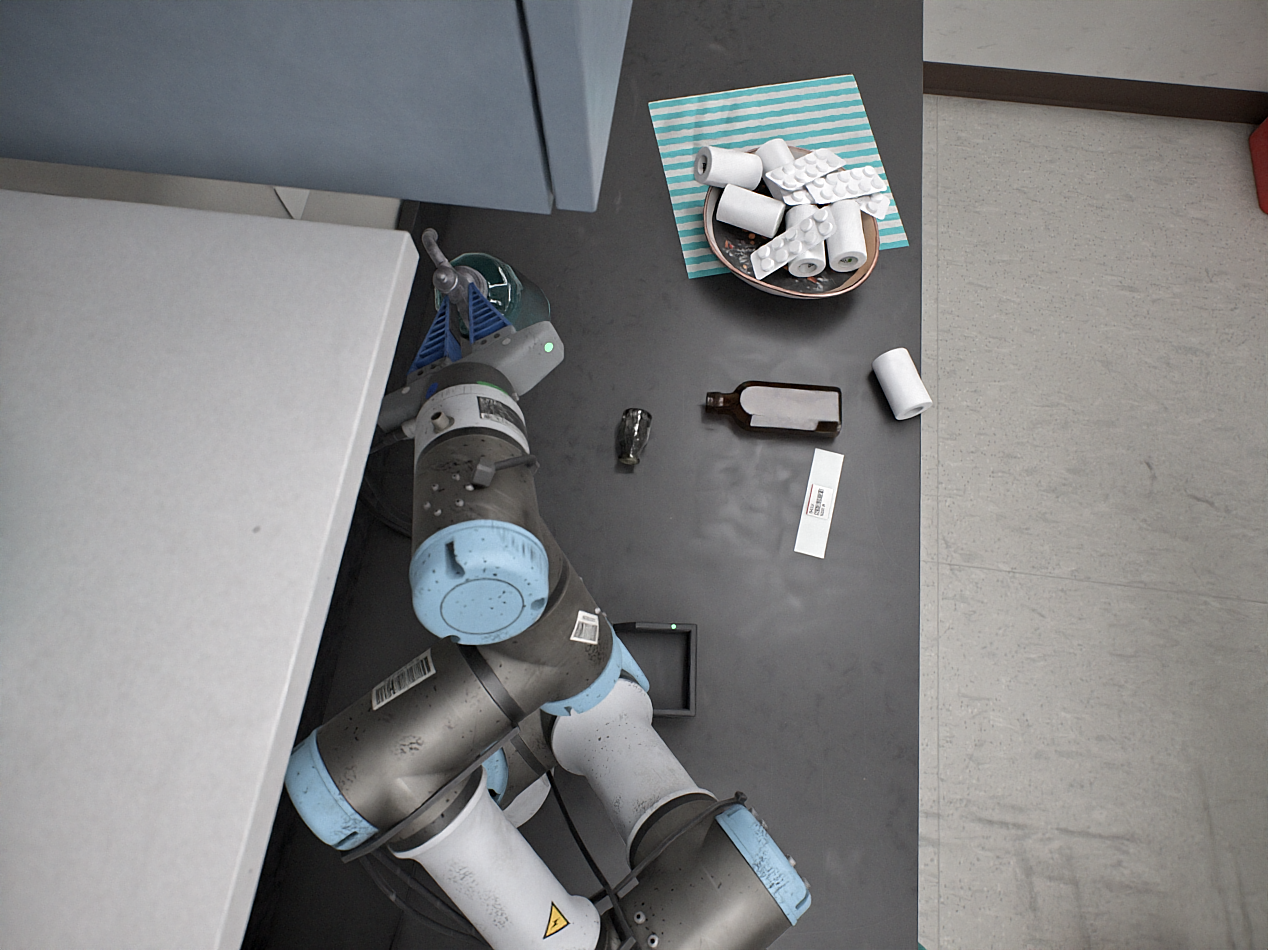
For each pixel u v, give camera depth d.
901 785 0.809
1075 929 1.559
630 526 0.904
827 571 0.885
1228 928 1.558
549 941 0.436
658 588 0.880
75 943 0.250
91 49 0.285
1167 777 1.652
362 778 0.391
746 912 0.459
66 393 0.315
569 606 0.406
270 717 0.272
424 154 0.315
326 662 0.824
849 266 0.953
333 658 0.841
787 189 0.929
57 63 0.294
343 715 0.412
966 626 1.761
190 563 0.291
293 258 0.335
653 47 1.148
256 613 0.284
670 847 0.495
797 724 0.830
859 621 0.866
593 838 0.794
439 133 0.303
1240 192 2.151
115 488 0.301
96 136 0.331
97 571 0.290
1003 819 1.627
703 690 0.842
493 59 0.266
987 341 2.002
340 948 0.763
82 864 0.257
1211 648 1.741
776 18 1.165
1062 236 2.107
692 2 1.177
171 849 0.258
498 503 0.365
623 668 0.663
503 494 0.372
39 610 0.285
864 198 0.980
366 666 0.853
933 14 2.052
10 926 0.251
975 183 2.168
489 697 0.406
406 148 0.313
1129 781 1.650
